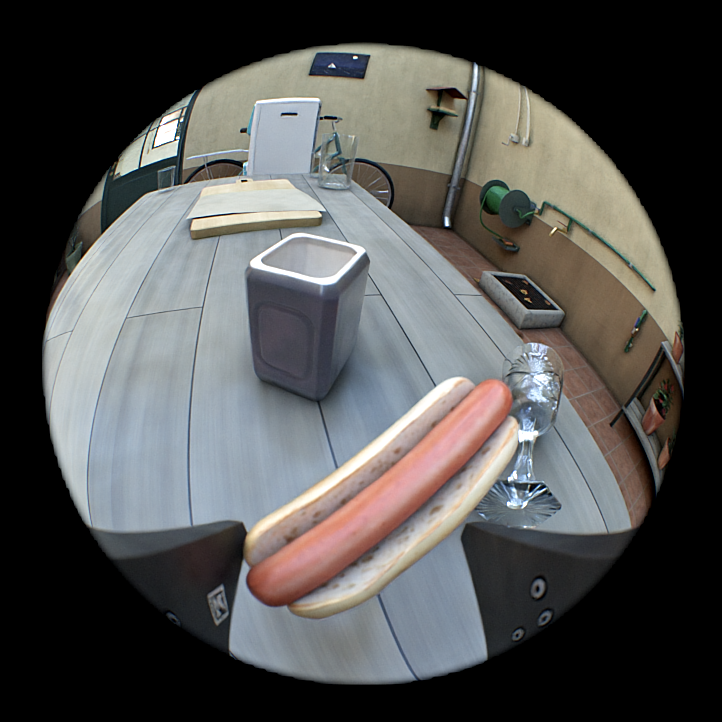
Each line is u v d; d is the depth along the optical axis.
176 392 0.256
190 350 0.296
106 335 0.289
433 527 0.101
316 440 0.248
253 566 0.089
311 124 1.366
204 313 0.343
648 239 1.013
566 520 0.211
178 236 0.505
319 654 0.123
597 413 1.418
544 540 0.060
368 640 0.137
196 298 0.363
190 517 0.180
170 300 0.353
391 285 0.445
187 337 0.309
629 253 1.257
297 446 0.242
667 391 1.017
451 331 0.385
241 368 0.291
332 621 0.146
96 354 0.265
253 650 0.113
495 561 0.076
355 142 2.264
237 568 0.088
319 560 0.088
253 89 1.583
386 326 0.371
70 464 0.161
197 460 0.214
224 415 0.250
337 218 0.635
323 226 0.587
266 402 0.267
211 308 0.351
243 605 0.142
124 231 0.537
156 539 0.053
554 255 1.934
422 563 0.185
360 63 1.600
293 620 0.142
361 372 0.311
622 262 1.343
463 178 2.742
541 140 1.633
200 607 0.052
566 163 1.508
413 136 2.321
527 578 0.056
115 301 0.339
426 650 0.130
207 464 0.214
